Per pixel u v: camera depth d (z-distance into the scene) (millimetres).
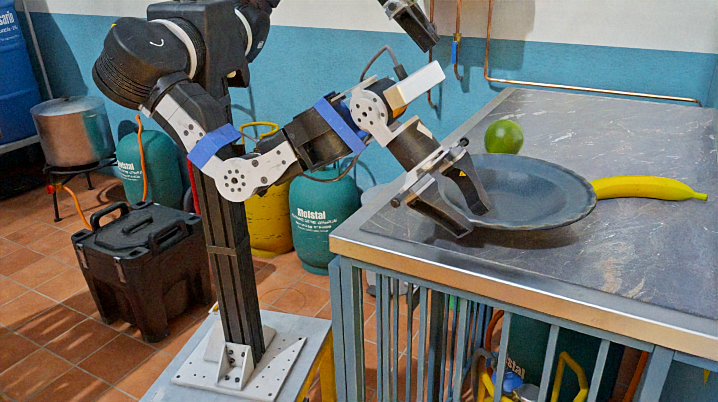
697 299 579
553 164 813
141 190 2728
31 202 3053
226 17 848
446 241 705
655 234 708
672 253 665
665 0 1560
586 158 956
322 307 2113
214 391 1105
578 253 670
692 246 678
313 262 2267
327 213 2144
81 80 3130
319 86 2303
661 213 761
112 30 683
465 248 688
